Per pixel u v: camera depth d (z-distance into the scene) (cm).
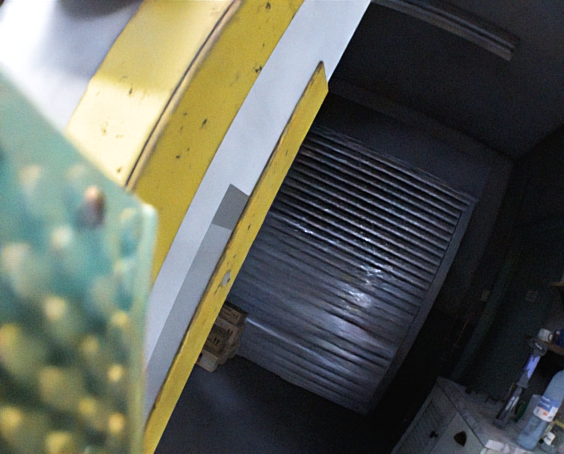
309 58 20.3
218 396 239.0
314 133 360.3
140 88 11.2
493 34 173.1
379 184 343.1
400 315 324.4
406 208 335.4
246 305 349.2
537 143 264.1
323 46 21.3
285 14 14.2
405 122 346.5
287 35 16.0
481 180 307.8
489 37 180.8
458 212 326.3
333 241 343.7
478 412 116.3
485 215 322.7
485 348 240.6
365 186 344.5
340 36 23.4
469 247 322.9
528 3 135.1
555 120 217.0
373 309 328.6
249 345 343.7
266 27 13.4
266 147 20.9
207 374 266.4
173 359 21.7
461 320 298.6
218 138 14.5
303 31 17.4
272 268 349.4
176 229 14.7
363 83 349.5
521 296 220.6
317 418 271.5
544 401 88.3
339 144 354.5
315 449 217.6
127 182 10.9
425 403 162.3
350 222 343.2
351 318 331.4
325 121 340.4
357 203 344.2
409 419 287.4
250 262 354.1
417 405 289.9
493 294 254.2
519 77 203.0
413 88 308.2
